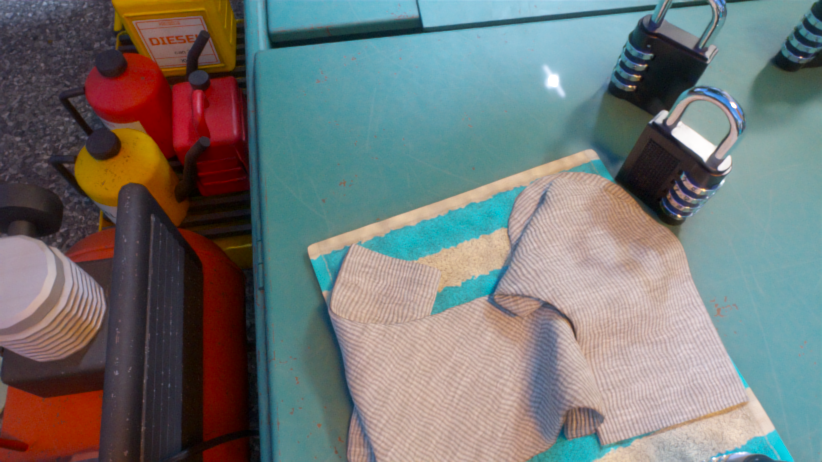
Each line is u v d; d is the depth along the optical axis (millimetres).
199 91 1196
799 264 373
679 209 363
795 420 330
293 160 401
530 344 337
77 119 1322
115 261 668
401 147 407
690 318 348
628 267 347
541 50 449
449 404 323
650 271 347
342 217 382
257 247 384
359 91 429
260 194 393
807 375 341
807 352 347
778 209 391
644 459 315
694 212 369
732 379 332
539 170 396
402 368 320
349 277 349
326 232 377
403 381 318
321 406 329
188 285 809
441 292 356
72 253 940
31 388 755
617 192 386
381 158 403
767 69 445
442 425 318
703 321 347
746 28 463
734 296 362
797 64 436
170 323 730
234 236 1471
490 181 396
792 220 387
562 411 291
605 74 440
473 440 315
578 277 338
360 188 392
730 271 370
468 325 343
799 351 348
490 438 316
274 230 377
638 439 320
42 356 716
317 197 389
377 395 310
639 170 373
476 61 443
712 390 329
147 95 1261
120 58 1223
